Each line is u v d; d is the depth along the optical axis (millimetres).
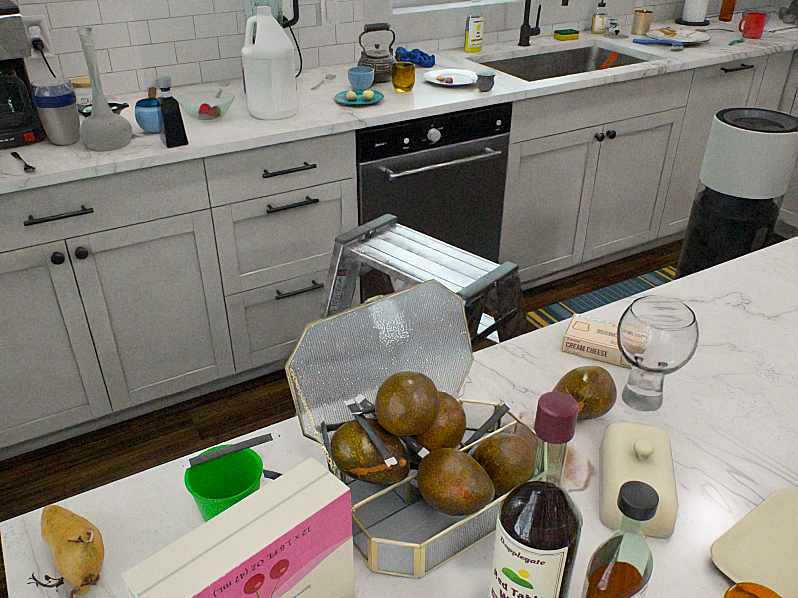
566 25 3172
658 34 3107
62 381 2100
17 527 842
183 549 610
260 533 625
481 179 2528
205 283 2178
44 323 1990
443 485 783
